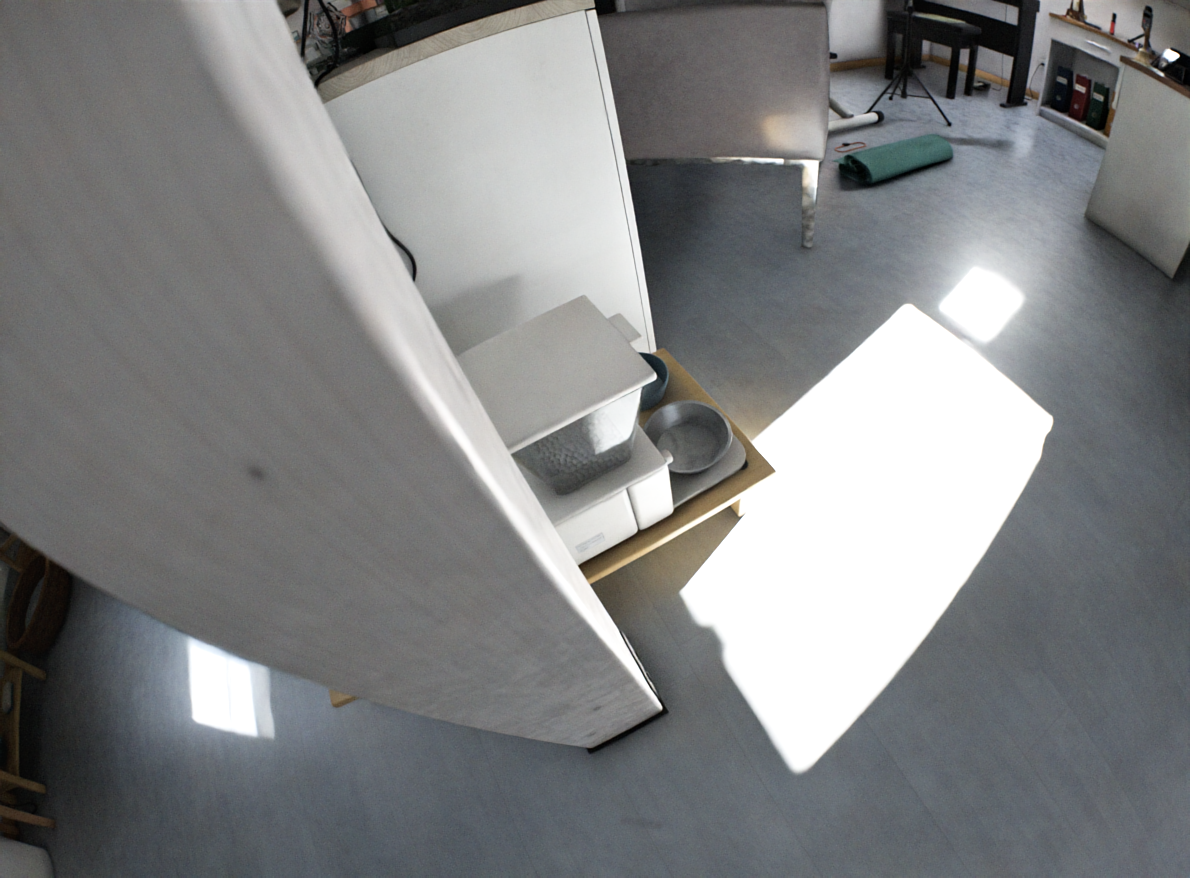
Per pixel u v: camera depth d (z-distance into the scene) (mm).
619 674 407
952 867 463
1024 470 817
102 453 82
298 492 121
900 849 509
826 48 885
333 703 682
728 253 1425
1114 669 540
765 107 1061
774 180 1684
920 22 1968
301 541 133
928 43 2699
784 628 766
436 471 141
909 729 616
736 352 1165
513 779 695
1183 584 555
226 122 59
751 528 889
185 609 126
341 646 182
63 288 57
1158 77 658
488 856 619
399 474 135
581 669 345
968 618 691
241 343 87
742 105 1077
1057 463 803
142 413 83
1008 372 966
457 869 609
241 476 108
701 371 1149
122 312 68
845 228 1416
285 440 108
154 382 81
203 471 101
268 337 90
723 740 679
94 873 529
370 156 560
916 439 921
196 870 591
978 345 1032
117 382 75
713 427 843
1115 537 673
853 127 1949
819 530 856
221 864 607
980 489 821
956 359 1021
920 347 1065
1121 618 585
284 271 83
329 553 142
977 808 506
